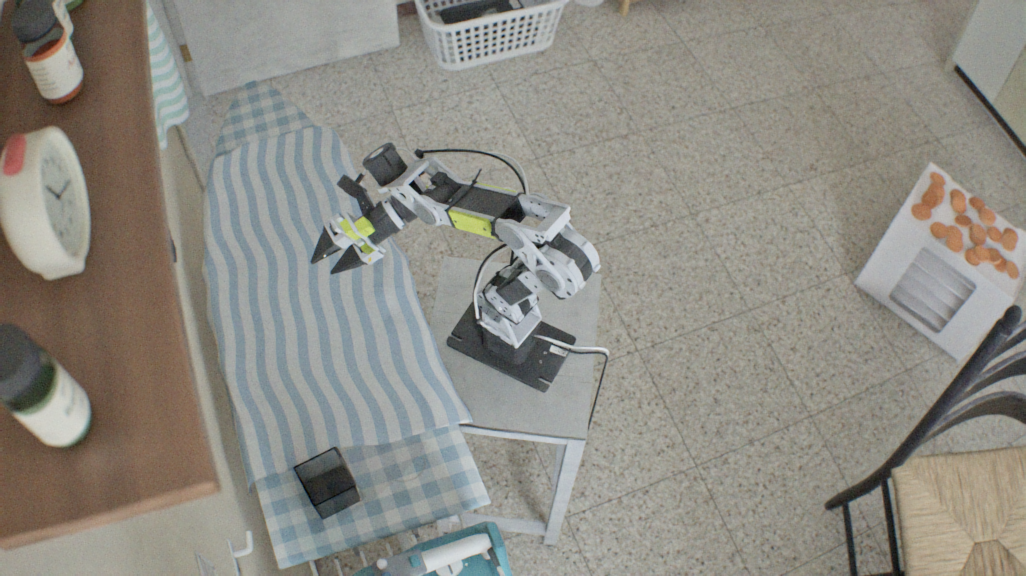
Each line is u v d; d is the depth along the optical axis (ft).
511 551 7.027
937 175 7.795
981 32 9.634
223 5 8.850
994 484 5.757
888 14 11.353
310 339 4.856
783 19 11.057
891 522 5.902
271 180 5.501
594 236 8.867
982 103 10.336
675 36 10.700
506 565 3.903
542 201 3.970
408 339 4.867
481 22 9.517
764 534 7.129
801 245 8.894
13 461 1.495
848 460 7.524
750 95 10.144
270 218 5.327
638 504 7.288
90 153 1.957
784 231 8.990
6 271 1.753
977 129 10.102
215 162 5.570
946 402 5.128
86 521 1.450
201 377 4.669
